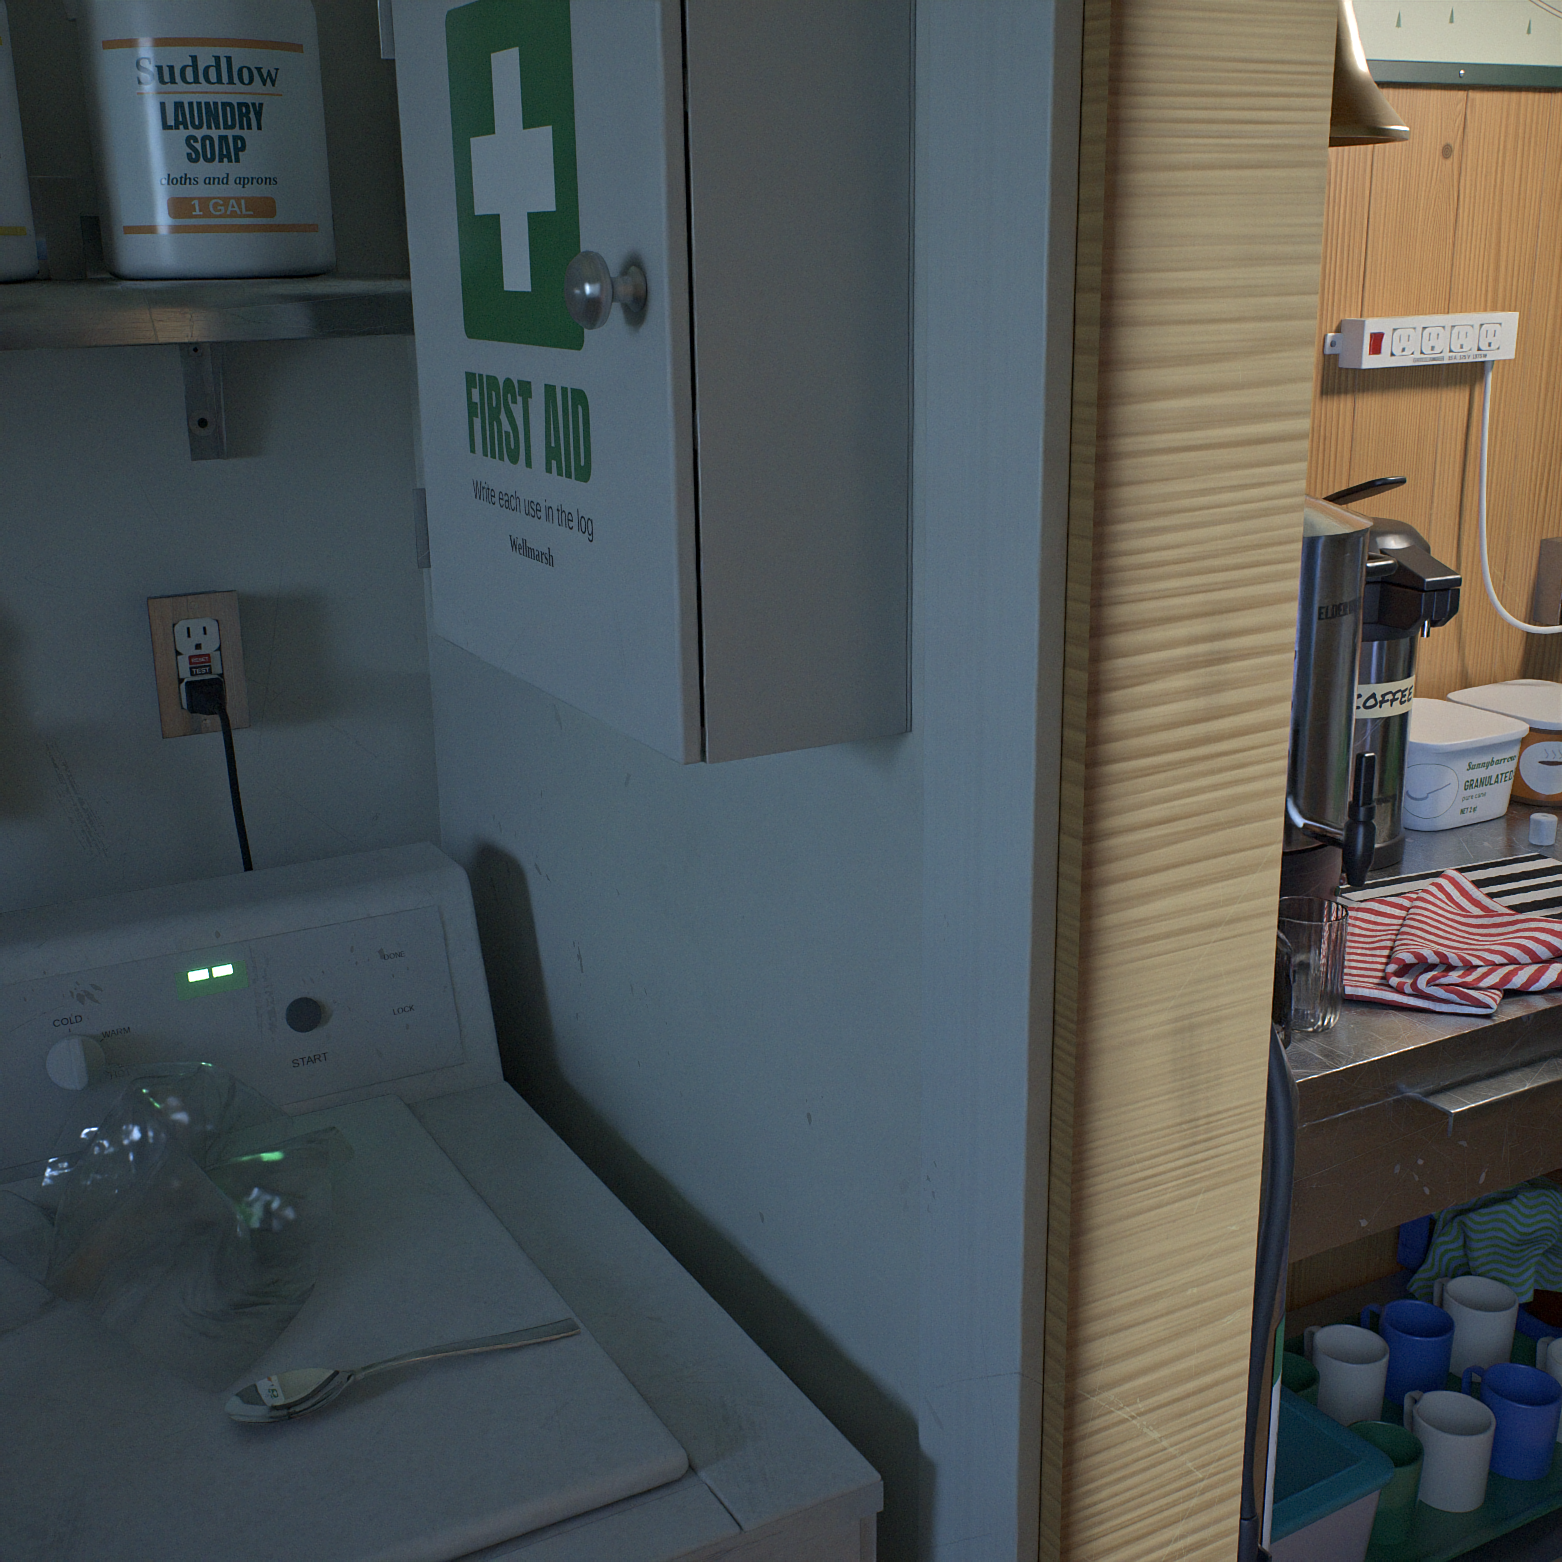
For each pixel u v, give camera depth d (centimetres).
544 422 96.5
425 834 166.6
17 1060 127.9
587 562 94.2
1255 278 79.6
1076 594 80.3
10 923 133.7
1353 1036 153.4
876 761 97.4
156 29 119.0
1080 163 75.8
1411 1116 153.8
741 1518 93.9
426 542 116.6
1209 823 86.0
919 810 94.3
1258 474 82.3
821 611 89.5
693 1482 97.2
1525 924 169.3
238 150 121.9
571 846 138.8
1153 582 80.9
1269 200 78.9
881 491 89.5
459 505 110.2
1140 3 73.5
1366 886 188.1
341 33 146.8
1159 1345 93.0
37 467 143.8
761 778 109.4
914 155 86.1
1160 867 85.2
